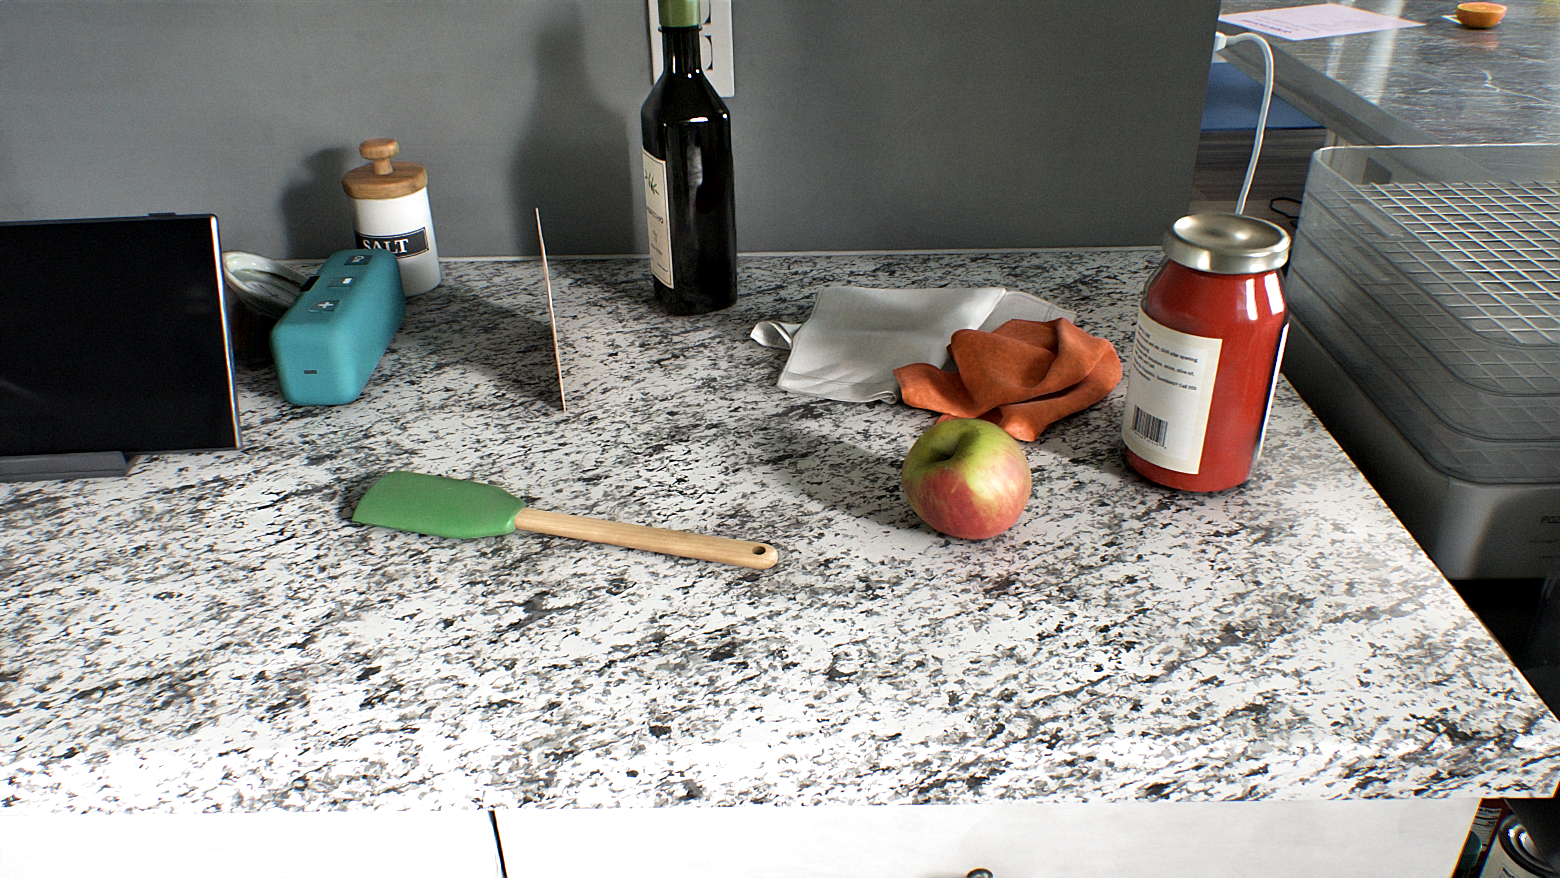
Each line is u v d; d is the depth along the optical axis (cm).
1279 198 396.1
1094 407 86.1
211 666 63.2
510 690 61.2
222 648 64.4
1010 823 64.4
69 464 79.1
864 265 110.2
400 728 58.9
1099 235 112.1
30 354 79.1
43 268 78.3
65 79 104.9
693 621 65.7
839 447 81.8
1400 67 176.3
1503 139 144.3
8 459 78.7
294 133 107.3
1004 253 112.2
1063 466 79.1
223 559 71.5
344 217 111.2
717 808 63.8
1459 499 81.7
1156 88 105.3
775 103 105.9
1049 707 59.4
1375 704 59.3
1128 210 110.9
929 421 84.7
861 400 87.0
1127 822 64.3
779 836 64.8
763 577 69.1
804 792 58.4
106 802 58.7
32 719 59.9
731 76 104.3
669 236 96.8
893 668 62.1
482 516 73.0
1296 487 76.5
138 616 66.9
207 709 60.3
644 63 104.2
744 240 112.3
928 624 65.2
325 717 59.7
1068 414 83.5
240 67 104.4
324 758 57.5
